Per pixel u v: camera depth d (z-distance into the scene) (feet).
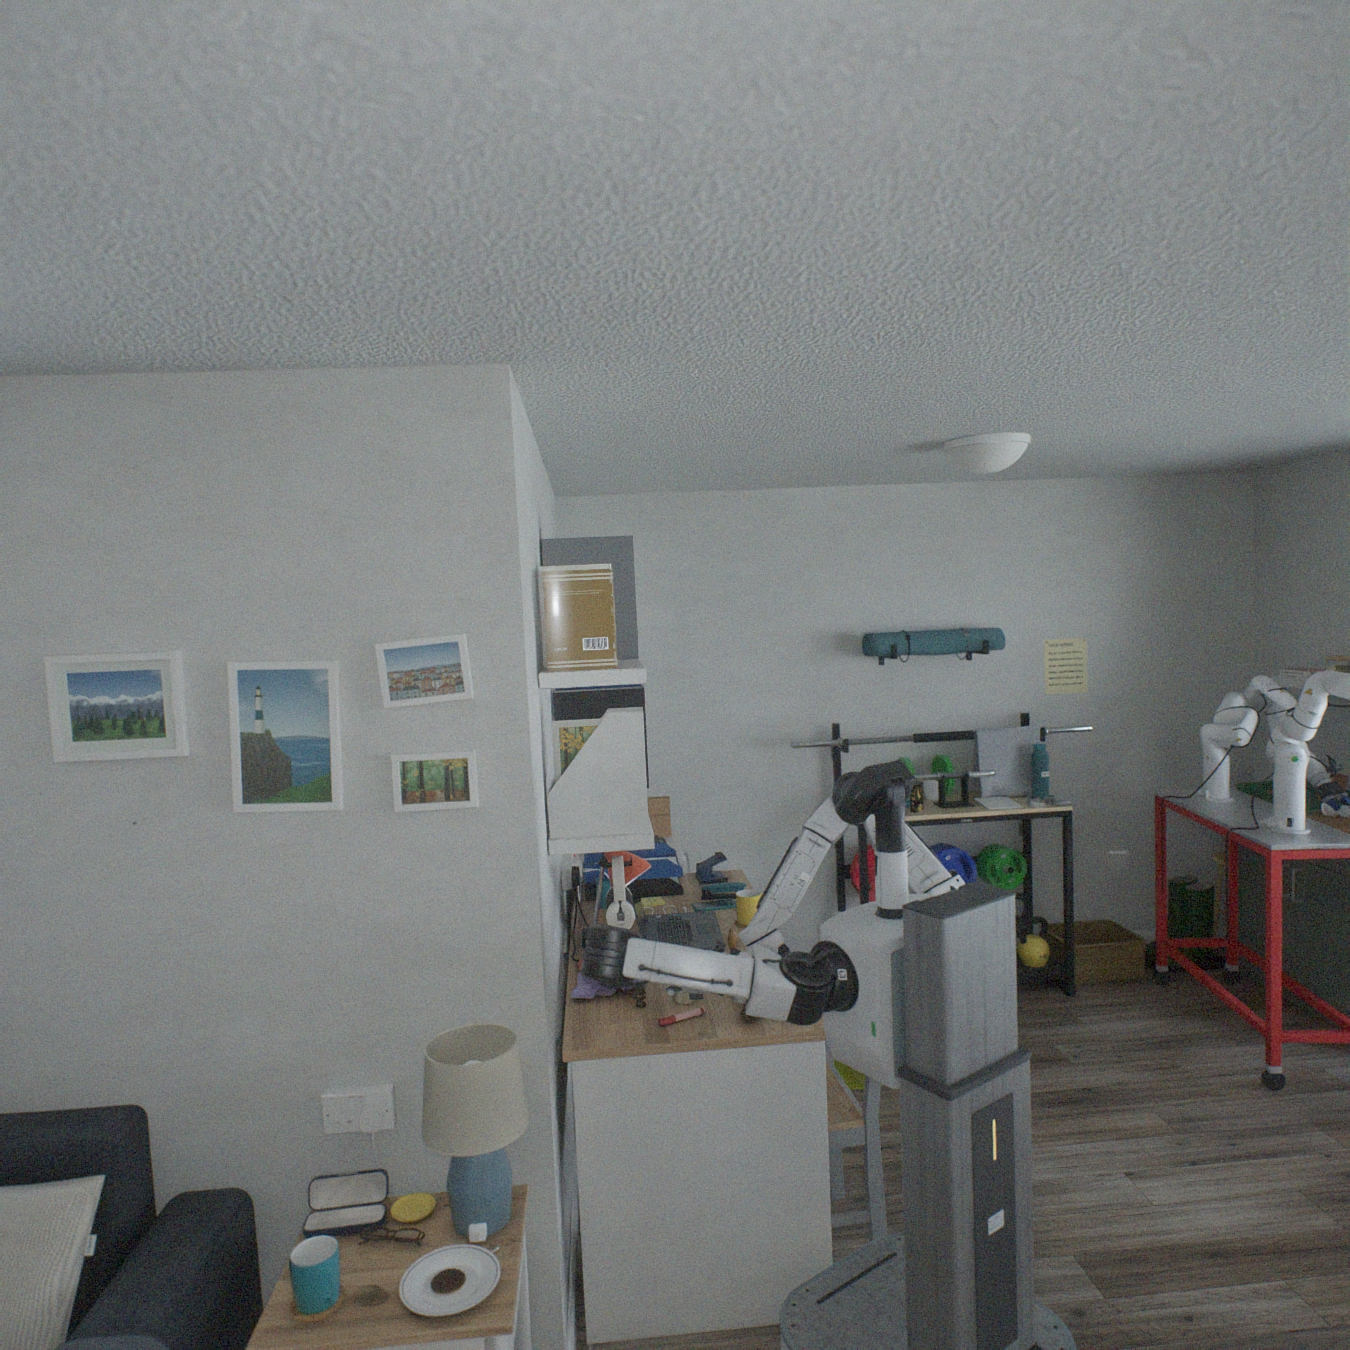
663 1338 7.492
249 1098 6.525
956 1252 5.610
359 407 6.268
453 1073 5.866
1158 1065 11.383
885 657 14.021
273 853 6.424
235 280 4.570
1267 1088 10.758
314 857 6.447
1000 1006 5.866
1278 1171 9.245
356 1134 6.602
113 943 6.380
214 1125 6.519
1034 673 14.592
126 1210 5.868
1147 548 14.598
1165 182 3.936
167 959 6.416
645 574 14.012
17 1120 6.032
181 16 2.578
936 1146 5.635
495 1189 6.059
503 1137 5.939
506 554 6.410
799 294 5.165
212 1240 5.795
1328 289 5.510
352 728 6.408
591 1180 7.372
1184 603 14.707
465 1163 6.054
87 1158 5.725
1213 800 12.653
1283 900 12.672
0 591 6.168
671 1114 7.387
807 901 14.554
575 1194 8.909
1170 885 14.641
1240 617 14.795
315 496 6.285
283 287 4.695
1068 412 9.011
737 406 8.041
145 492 6.198
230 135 3.216
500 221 4.023
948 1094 5.525
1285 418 9.912
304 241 4.140
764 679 14.263
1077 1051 11.817
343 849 6.459
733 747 14.297
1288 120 3.450
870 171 3.709
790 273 4.826
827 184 3.808
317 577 6.322
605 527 13.918
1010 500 14.374
